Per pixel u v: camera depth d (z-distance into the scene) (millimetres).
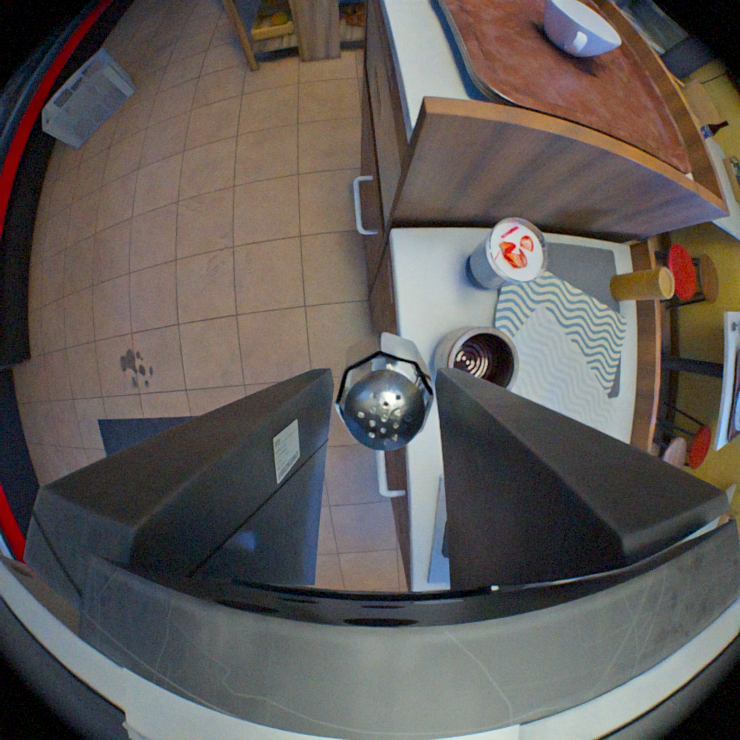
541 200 289
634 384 422
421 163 224
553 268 387
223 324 1271
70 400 1271
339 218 1234
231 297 1257
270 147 1166
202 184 1172
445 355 334
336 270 1265
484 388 73
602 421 425
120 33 803
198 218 1196
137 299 1229
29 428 1272
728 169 503
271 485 50
